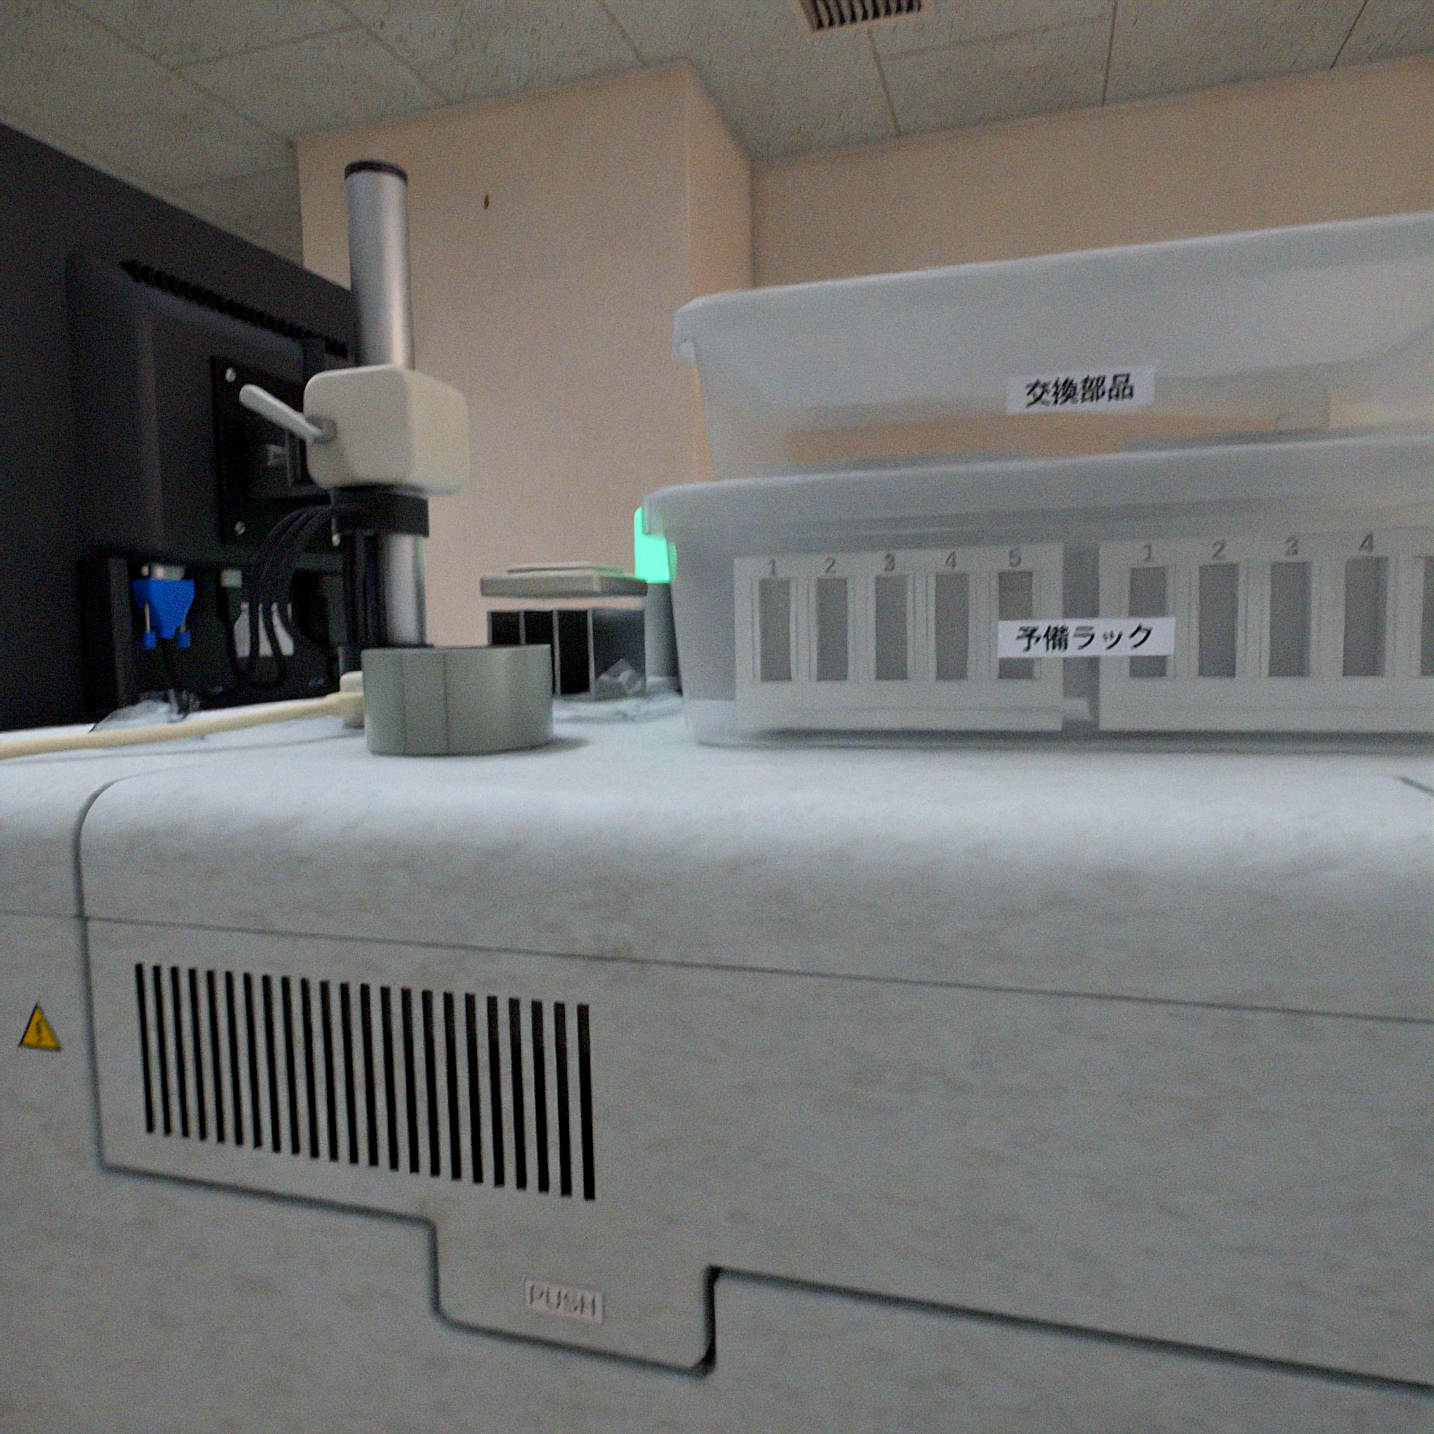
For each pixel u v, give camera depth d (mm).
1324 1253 221
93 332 555
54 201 545
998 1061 238
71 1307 332
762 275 2608
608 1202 271
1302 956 217
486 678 371
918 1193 246
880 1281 251
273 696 701
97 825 314
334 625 727
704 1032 259
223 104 2247
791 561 391
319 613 722
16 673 525
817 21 2010
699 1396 268
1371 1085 215
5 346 519
